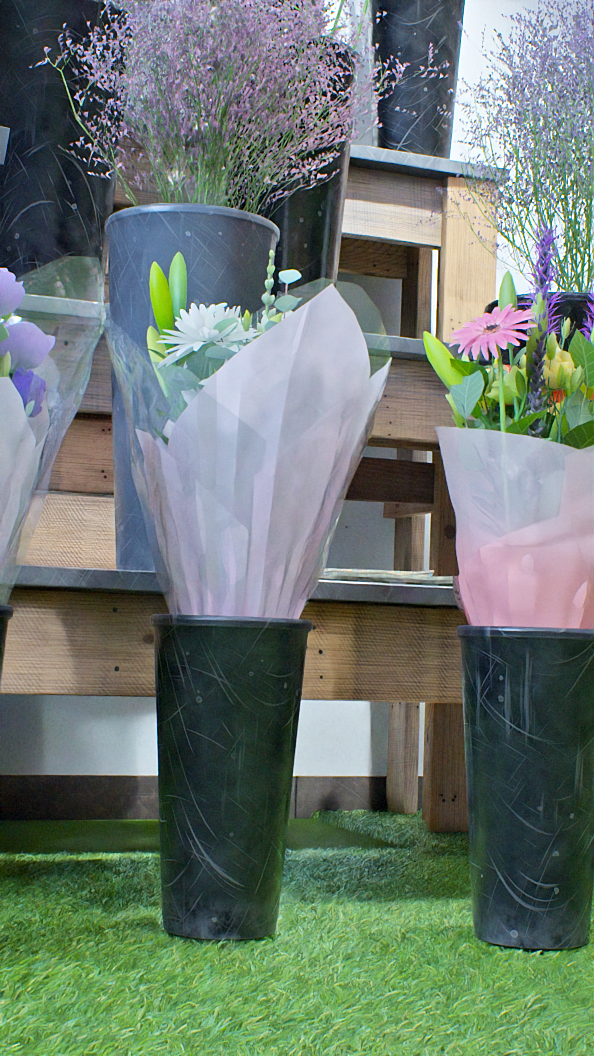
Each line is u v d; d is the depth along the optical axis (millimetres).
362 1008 1238
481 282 2497
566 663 1480
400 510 2687
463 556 1563
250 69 1603
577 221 2016
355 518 2761
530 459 1542
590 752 1495
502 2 2931
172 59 1586
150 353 1649
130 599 1685
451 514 2453
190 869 1474
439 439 2182
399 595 1762
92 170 2042
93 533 2020
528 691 1481
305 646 1531
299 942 1492
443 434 2185
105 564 2023
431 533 2615
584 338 1500
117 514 1780
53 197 2017
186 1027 1144
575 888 1488
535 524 1476
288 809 1520
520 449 1551
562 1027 1189
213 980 1291
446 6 2569
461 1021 1193
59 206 2018
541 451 1627
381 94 2582
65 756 2549
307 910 1653
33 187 2016
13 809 2503
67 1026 1127
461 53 2893
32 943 1451
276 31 1649
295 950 1489
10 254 2026
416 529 2699
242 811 1471
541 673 1479
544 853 1478
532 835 1479
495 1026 1182
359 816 2647
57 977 1283
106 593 1676
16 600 1641
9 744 2518
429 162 2461
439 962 1423
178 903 1482
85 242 2039
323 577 1805
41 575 1616
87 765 2562
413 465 2460
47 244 2015
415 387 2174
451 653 1820
